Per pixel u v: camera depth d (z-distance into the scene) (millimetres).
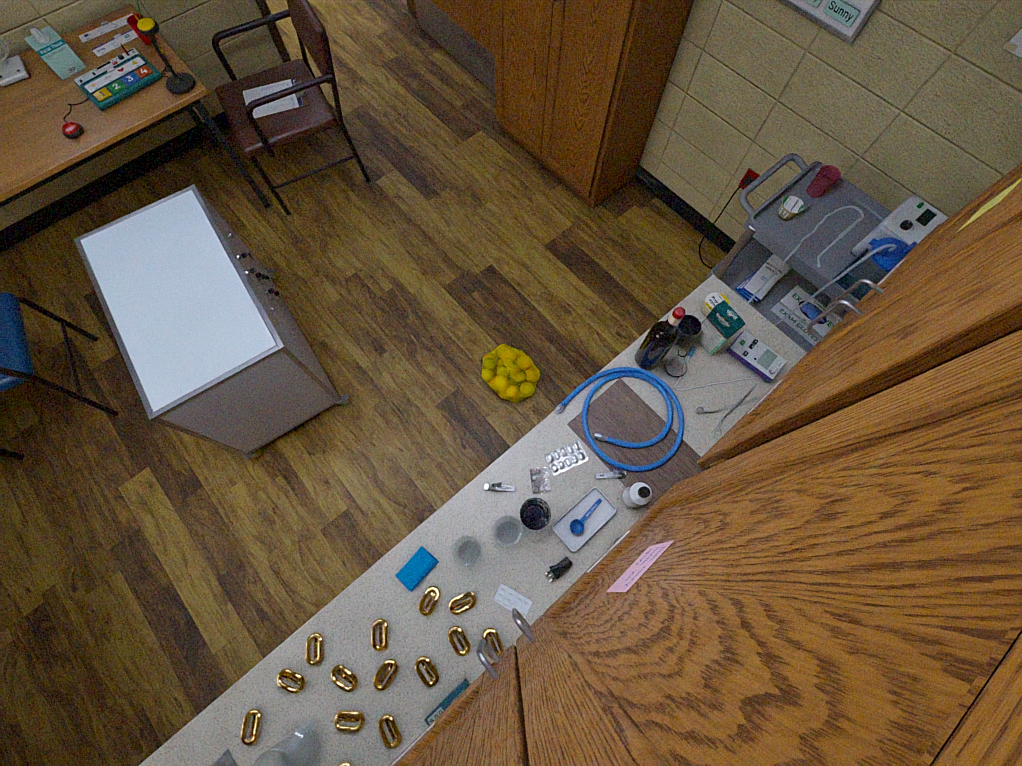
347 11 3393
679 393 1398
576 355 2440
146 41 2146
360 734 1098
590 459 1328
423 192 2813
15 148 1943
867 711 139
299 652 1157
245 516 2151
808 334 1893
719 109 2165
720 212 2528
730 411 1373
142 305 1752
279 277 2601
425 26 3252
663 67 2167
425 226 2726
